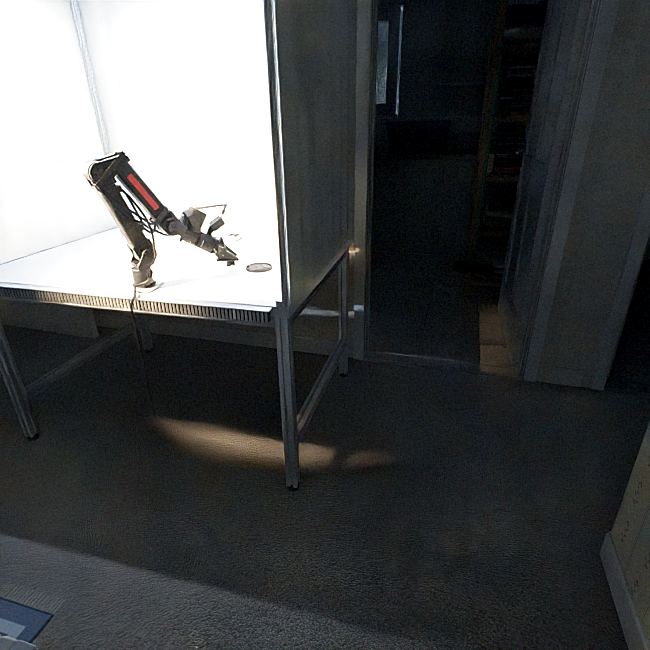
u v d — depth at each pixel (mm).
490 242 3531
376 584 1284
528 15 2590
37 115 1828
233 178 2079
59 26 1888
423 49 4090
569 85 1806
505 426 1920
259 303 1321
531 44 2540
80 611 1234
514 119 2780
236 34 1824
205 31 1848
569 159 1805
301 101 1217
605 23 1609
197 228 1479
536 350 2163
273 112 1079
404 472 1682
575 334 2094
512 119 2783
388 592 1263
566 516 1490
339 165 1671
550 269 1994
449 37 3734
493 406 2053
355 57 1739
